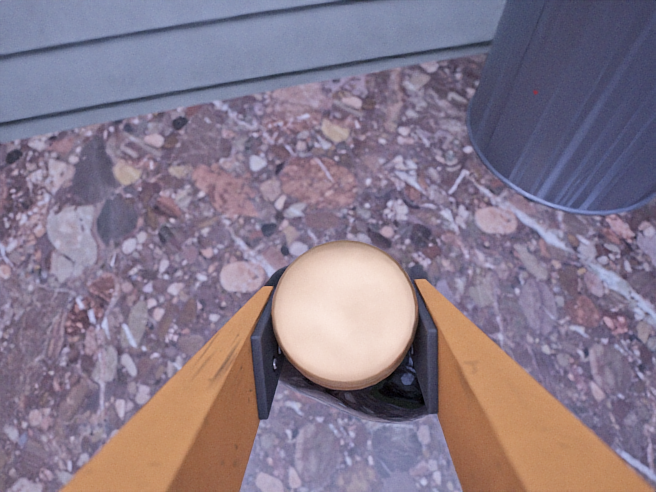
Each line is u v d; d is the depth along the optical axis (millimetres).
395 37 841
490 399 62
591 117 413
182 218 518
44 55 727
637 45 348
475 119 556
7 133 831
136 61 769
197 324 454
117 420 409
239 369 82
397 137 575
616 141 422
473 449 66
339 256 102
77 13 677
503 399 62
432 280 475
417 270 481
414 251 493
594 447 51
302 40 807
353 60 859
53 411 413
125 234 509
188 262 490
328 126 586
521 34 427
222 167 555
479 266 483
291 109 602
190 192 536
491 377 68
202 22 745
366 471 386
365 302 98
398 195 530
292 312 98
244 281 478
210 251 496
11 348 444
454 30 855
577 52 382
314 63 846
